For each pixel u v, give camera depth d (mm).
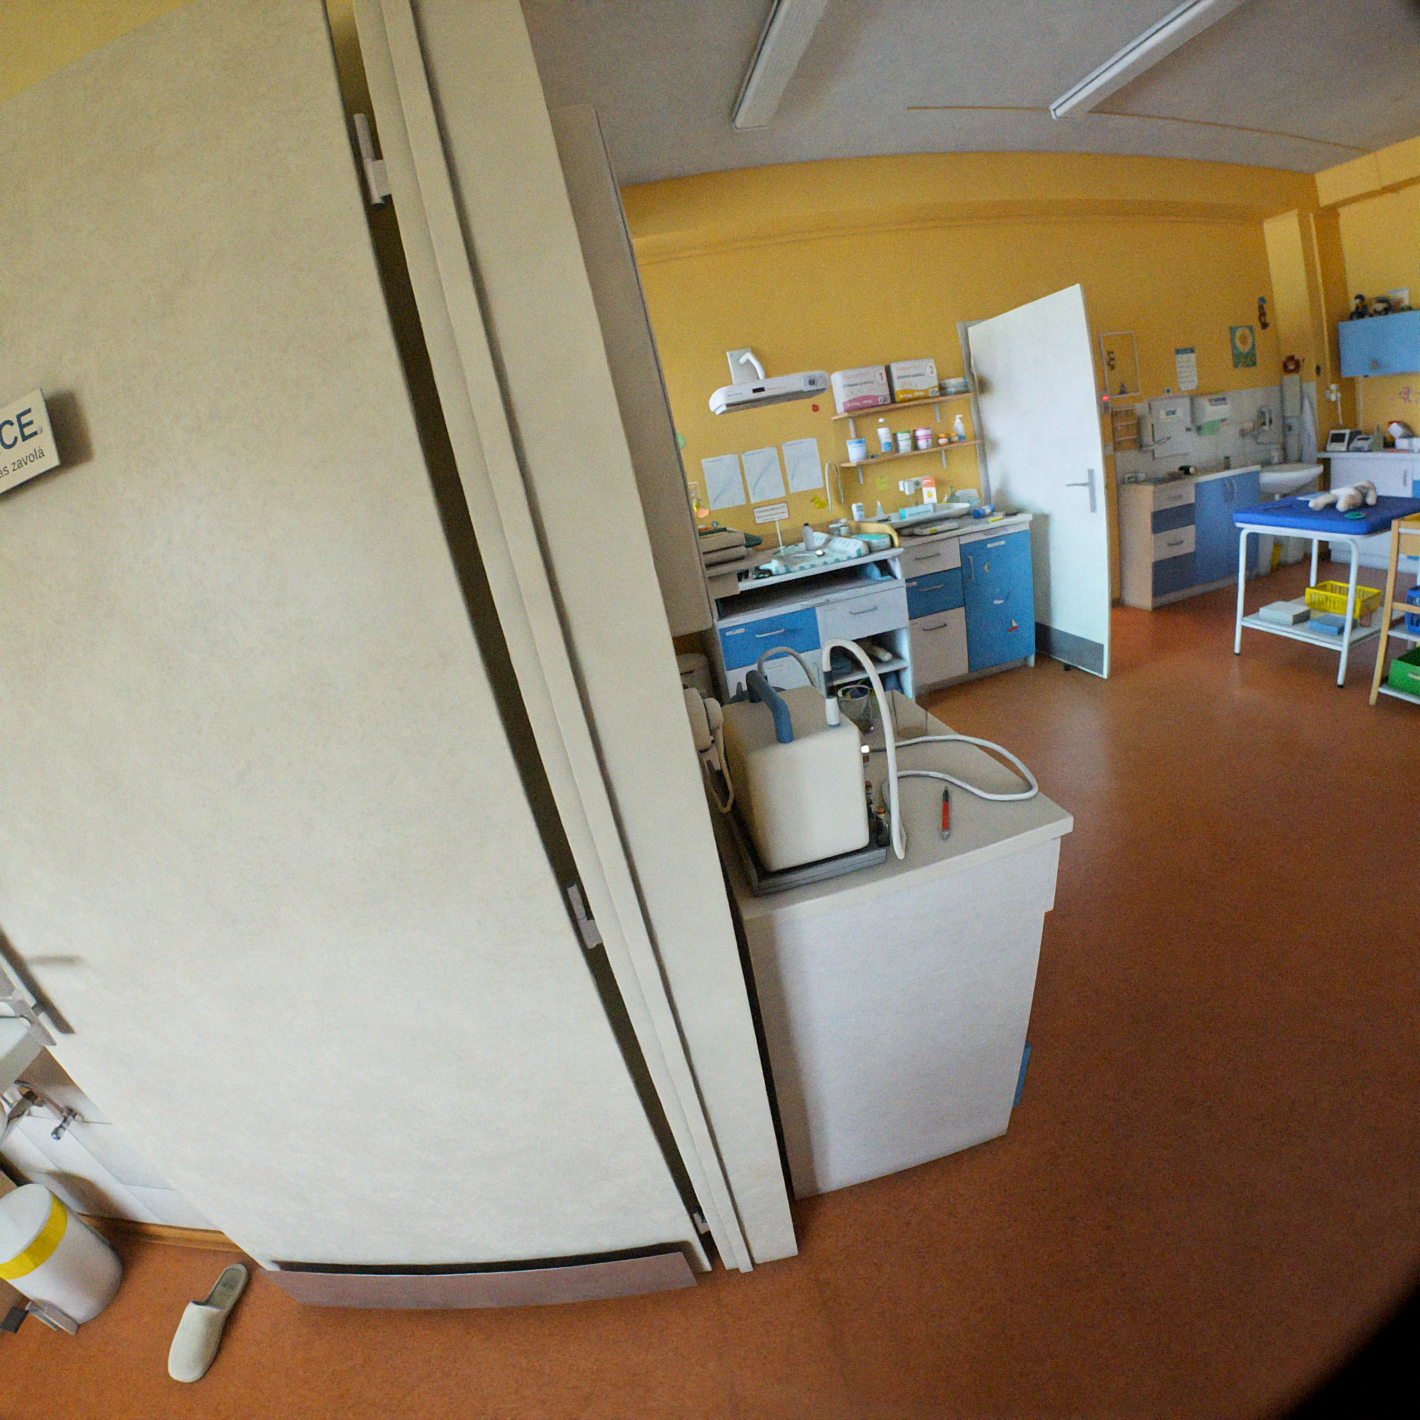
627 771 547
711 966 617
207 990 602
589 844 566
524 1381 691
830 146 2421
